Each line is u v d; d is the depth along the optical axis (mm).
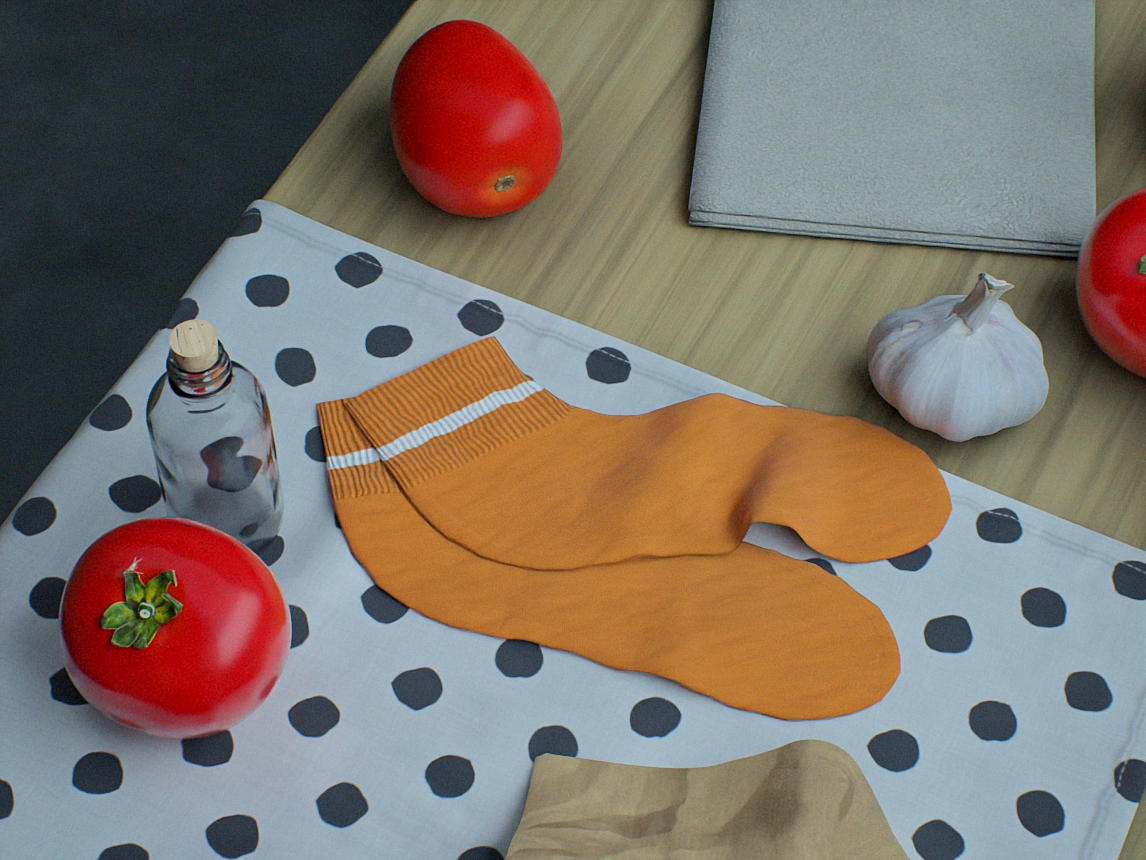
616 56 1046
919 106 1019
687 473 910
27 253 2136
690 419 922
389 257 984
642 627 883
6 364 2069
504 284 977
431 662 879
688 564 898
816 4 1050
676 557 900
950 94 1024
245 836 841
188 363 831
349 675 876
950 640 883
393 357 956
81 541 909
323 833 842
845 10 1048
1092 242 929
